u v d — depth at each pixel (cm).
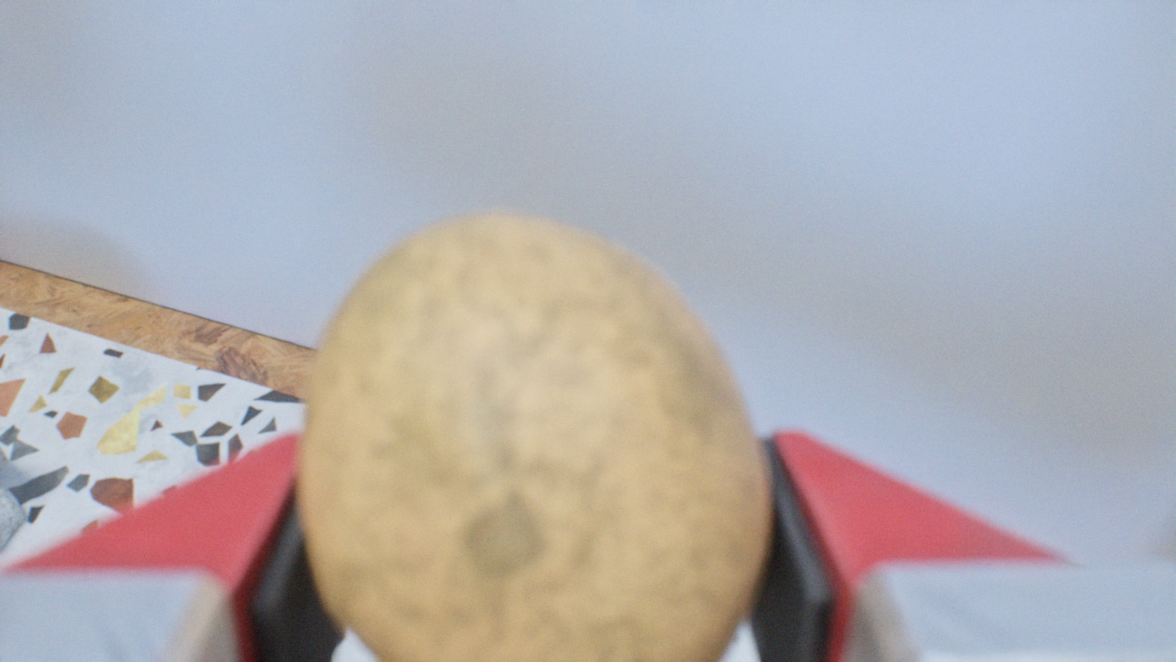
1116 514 37.7
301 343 47.9
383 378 7.2
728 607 7.3
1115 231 29.9
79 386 45.6
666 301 7.9
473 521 6.7
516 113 34.4
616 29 30.9
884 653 6.3
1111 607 6.4
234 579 7.1
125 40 38.2
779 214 33.6
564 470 6.8
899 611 6.4
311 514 7.5
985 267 32.3
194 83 38.5
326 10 34.1
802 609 7.9
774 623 8.9
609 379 7.0
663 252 36.4
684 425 7.1
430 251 7.6
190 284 47.6
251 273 45.5
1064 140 28.5
